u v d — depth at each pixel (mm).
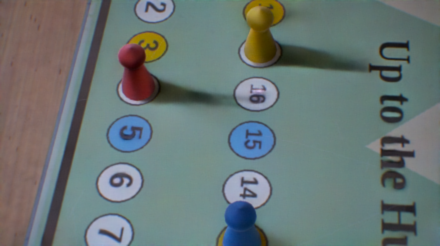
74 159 343
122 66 371
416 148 338
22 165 346
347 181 330
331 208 324
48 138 354
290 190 329
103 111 357
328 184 330
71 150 345
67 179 337
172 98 359
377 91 356
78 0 401
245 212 295
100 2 395
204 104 356
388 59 366
